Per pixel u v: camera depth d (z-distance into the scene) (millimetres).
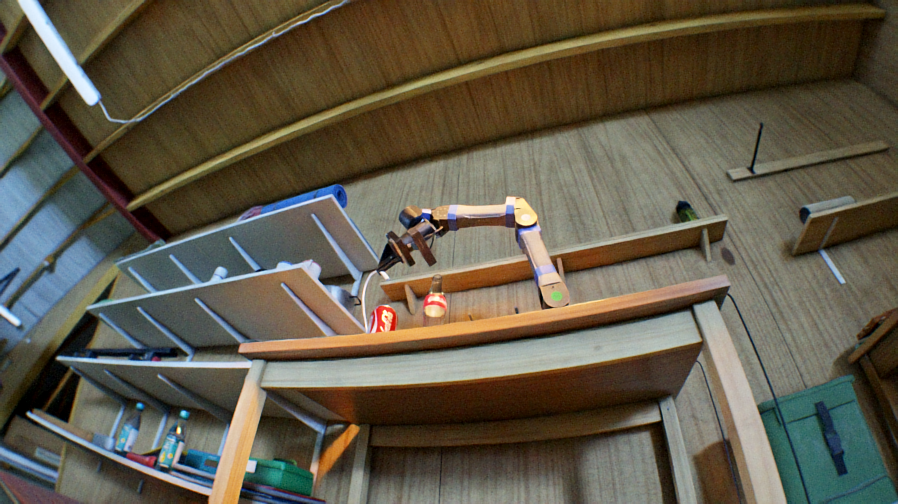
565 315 625
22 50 1557
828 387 620
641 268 1364
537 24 1808
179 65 1885
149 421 1485
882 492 392
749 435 411
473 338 671
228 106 2130
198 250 1734
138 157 2386
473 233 1789
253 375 766
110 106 2030
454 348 695
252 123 2234
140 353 1316
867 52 1541
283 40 1846
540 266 903
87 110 2025
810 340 927
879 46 1423
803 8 1488
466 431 1070
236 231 1619
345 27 1817
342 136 2330
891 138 1308
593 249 1363
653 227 1482
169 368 1049
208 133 2271
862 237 1066
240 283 1279
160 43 1760
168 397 1390
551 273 884
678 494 752
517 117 2225
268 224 1580
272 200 2736
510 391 876
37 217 2774
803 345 928
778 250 1193
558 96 2113
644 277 1332
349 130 2298
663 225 1472
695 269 1278
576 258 1401
